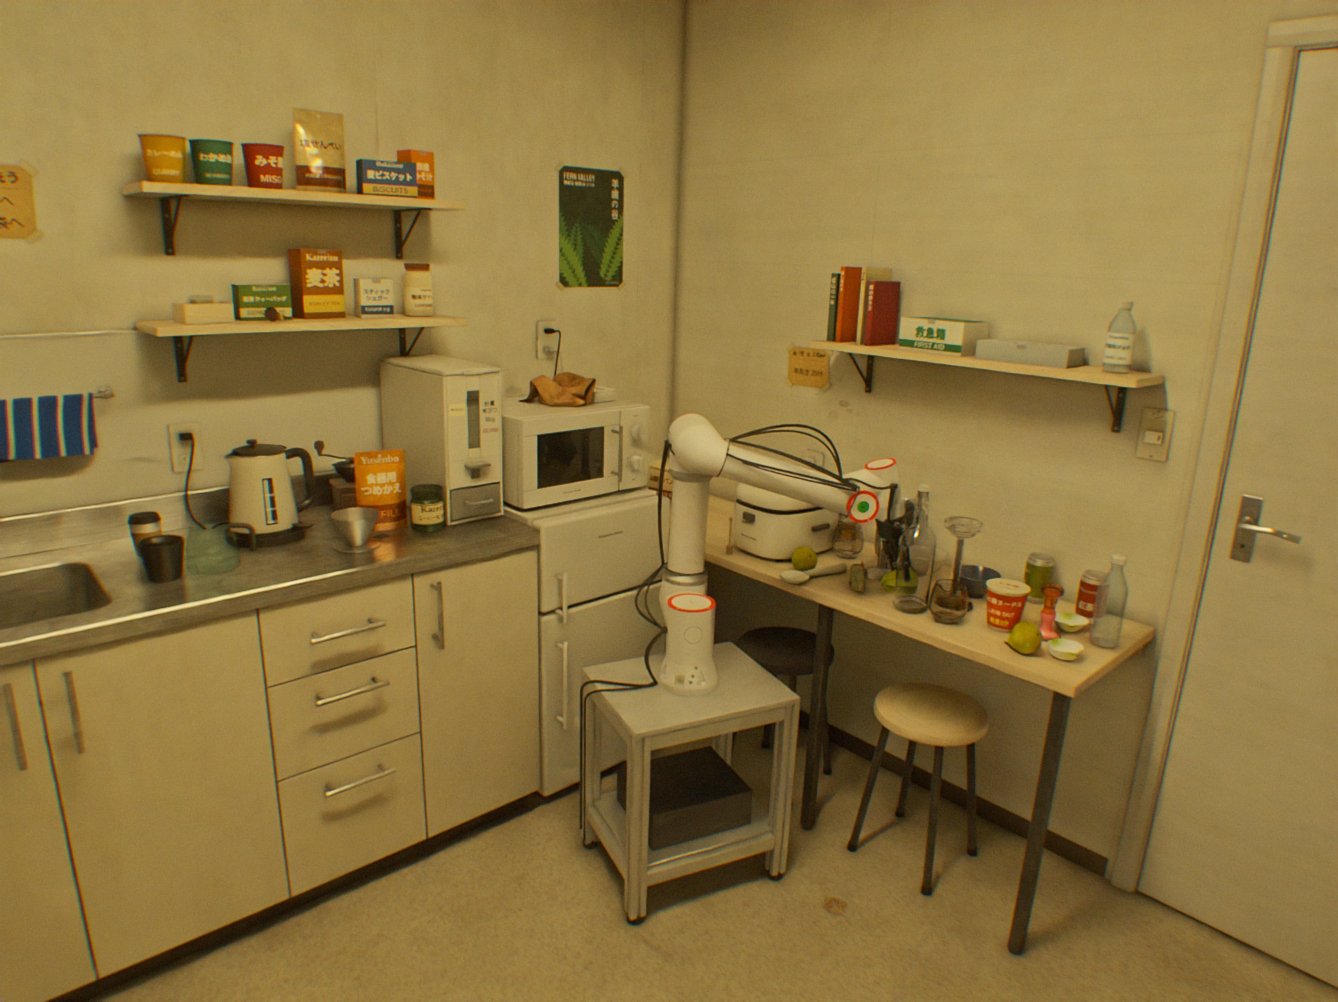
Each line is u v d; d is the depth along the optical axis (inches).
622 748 103.74
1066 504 85.91
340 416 92.96
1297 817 74.38
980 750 97.32
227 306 77.17
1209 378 74.65
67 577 73.80
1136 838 84.95
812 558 91.80
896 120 93.00
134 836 66.92
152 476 81.47
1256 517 73.44
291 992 71.02
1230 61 69.50
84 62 70.84
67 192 72.13
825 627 88.87
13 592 71.21
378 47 87.30
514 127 99.74
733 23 107.16
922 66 89.76
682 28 112.99
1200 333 74.62
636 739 75.17
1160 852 83.91
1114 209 78.24
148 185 69.27
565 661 92.32
